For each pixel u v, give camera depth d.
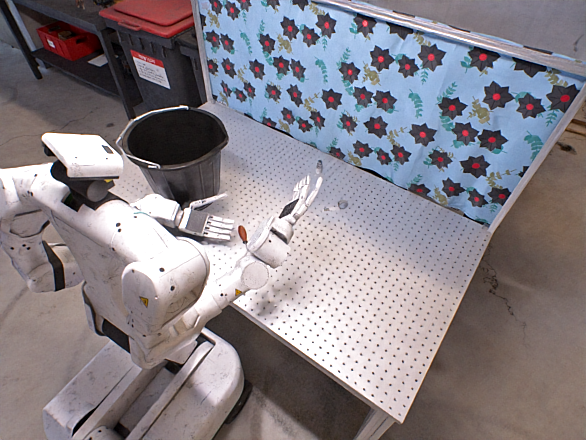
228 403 1.337
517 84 1.014
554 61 0.903
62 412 1.258
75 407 1.268
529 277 2.083
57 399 1.284
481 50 1.015
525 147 1.098
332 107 1.428
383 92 1.271
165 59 2.170
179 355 1.294
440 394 1.672
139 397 1.402
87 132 2.886
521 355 1.793
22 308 1.914
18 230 0.883
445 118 1.194
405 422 1.596
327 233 1.307
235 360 1.381
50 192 0.754
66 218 0.740
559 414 1.625
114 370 1.350
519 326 1.891
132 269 0.655
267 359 1.762
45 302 1.938
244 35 1.484
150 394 1.408
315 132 1.576
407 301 1.136
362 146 1.462
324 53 1.311
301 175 1.499
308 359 1.073
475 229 1.328
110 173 0.691
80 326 1.855
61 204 0.740
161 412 1.267
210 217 1.255
